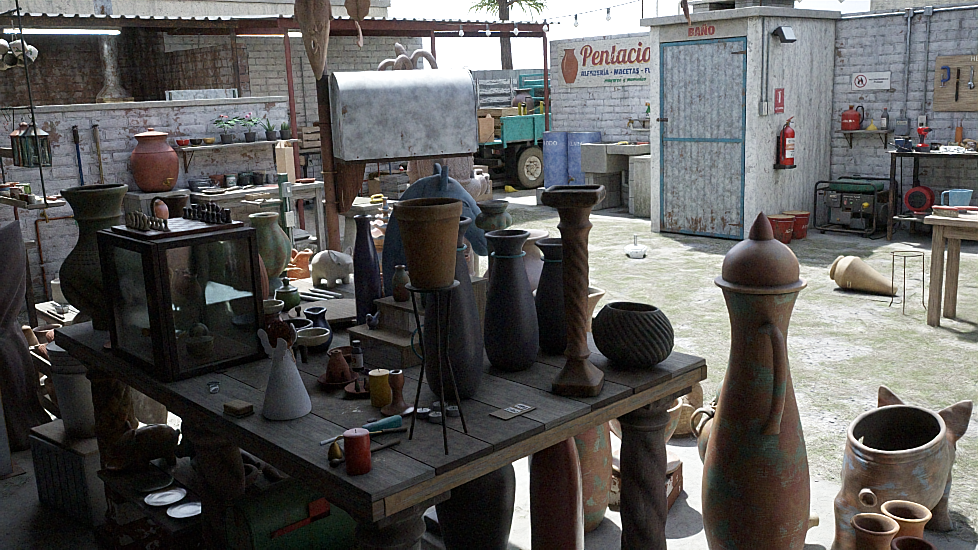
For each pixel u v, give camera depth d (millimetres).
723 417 2600
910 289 6601
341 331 2978
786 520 2549
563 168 11875
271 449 2056
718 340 5524
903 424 3302
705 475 2670
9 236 4120
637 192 10653
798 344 5334
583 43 11734
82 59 10905
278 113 8386
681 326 5792
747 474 2542
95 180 7331
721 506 2601
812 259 7847
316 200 8049
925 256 7710
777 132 8717
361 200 8716
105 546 3256
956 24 8396
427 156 4343
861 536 2288
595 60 11634
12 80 10407
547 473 2712
